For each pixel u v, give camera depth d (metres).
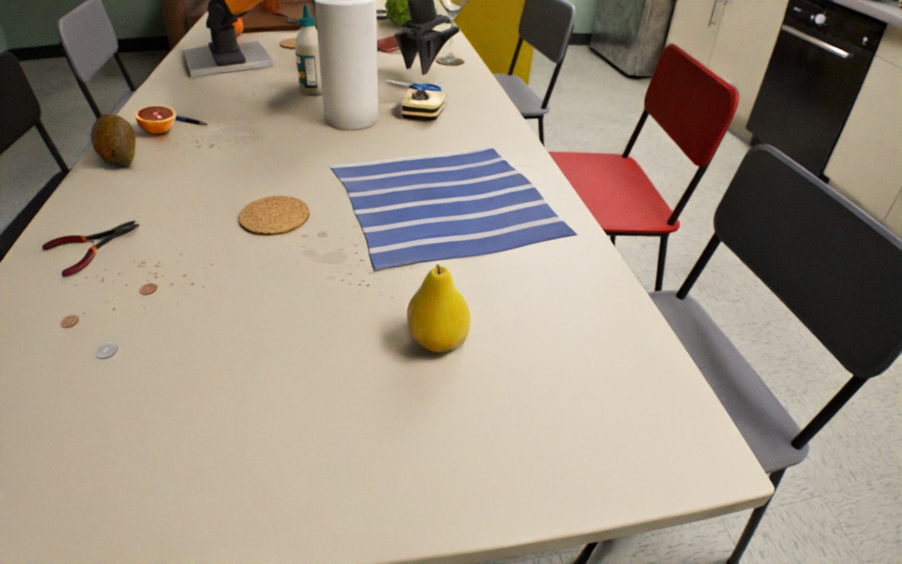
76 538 0.384
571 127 2.948
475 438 0.484
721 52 2.974
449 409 0.508
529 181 0.877
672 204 2.321
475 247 0.721
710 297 1.820
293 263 0.676
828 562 1.081
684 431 0.498
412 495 0.437
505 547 0.408
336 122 1.003
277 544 0.397
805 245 0.815
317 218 0.761
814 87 2.323
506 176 0.888
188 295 0.618
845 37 2.109
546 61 3.932
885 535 1.123
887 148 1.985
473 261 0.697
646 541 1.133
